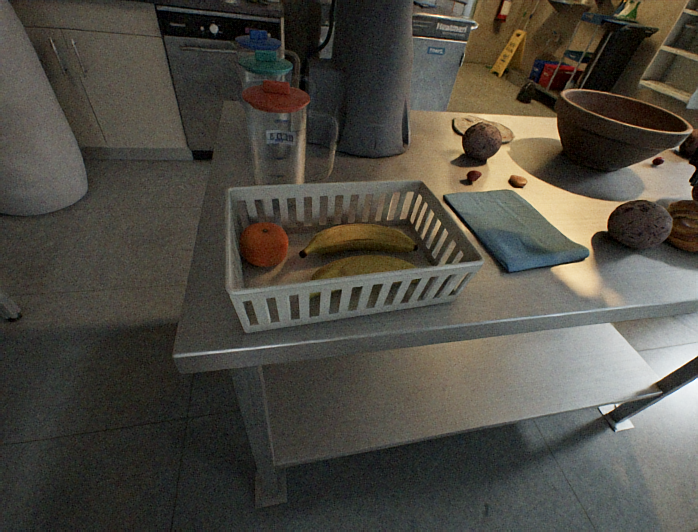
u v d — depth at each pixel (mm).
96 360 1184
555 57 4684
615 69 3641
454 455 1096
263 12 1705
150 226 1728
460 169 730
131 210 1803
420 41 1864
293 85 2538
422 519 960
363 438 867
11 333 1220
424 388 989
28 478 920
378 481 1017
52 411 1050
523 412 970
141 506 907
